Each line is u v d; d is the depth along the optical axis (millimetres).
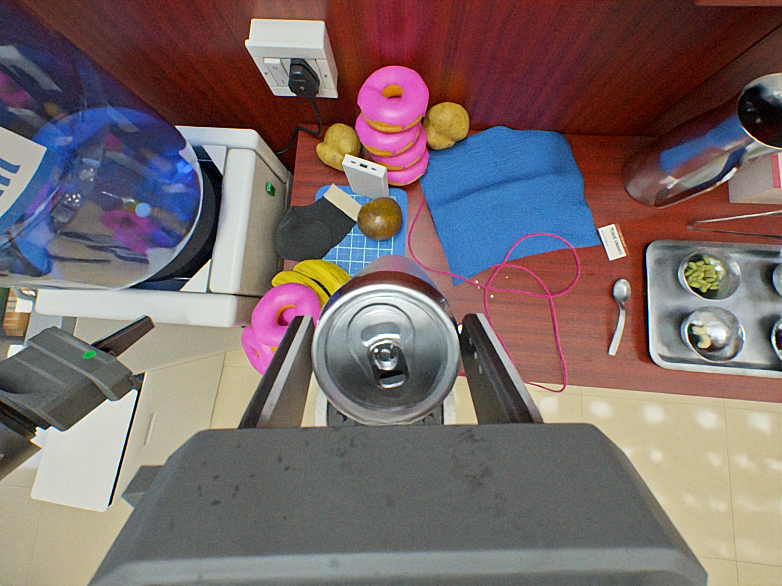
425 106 402
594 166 539
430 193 543
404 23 365
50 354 298
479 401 106
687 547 57
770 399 482
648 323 488
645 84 433
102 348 327
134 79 495
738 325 471
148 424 1019
